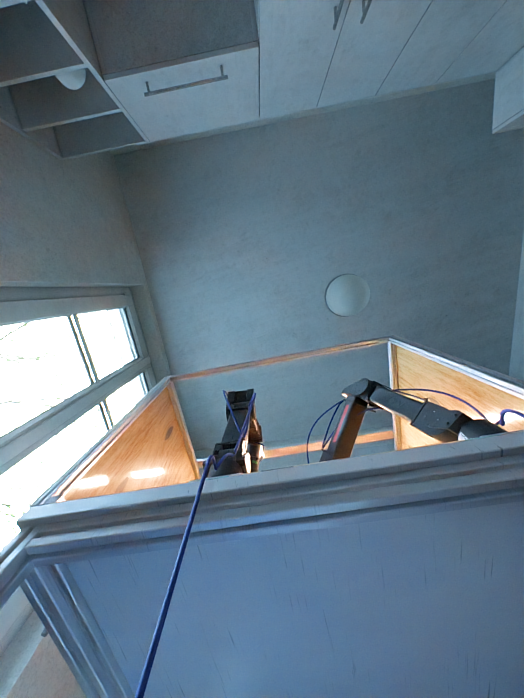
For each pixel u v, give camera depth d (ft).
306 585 1.268
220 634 1.375
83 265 4.801
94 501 1.223
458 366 1.894
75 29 2.693
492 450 1.054
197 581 1.275
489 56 3.759
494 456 1.057
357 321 7.590
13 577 1.036
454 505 0.982
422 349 2.318
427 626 1.330
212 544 1.210
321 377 8.072
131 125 4.346
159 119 3.936
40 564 1.102
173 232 7.039
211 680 1.480
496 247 6.993
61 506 1.235
